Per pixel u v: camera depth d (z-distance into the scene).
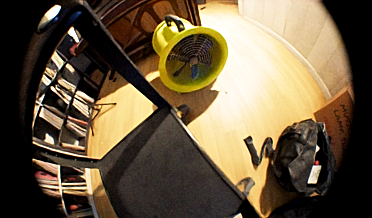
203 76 0.592
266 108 0.464
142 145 0.371
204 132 0.518
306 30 0.252
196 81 0.592
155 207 0.225
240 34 0.868
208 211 0.187
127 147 0.384
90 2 0.340
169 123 0.386
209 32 0.314
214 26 1.095
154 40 0.583
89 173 0.546
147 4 0.684
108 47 0.161
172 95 0.697
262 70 0.584
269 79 0.535
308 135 0.188
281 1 0.303
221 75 0.663
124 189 0.281
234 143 0.444
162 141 0.358
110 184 0.301
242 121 0.482
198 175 0.267
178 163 0.303
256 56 0.660
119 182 0.302
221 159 0.425
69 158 0.211
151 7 0.730
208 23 1.196
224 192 0.213
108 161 0.371
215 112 0.554
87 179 0.478
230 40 0.844
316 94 0.322
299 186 0.096
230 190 0.211
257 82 0.556
